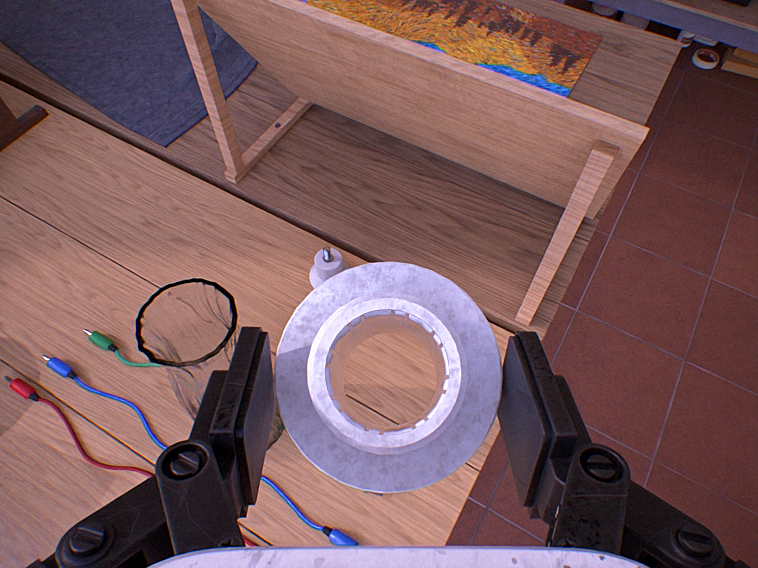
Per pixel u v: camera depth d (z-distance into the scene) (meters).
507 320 0.599
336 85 0.602
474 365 0.162
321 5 0.898
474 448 0.157
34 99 0.777
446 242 0.653
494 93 0.403
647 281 1.575
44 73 0.806
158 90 0.783
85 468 0.511
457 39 0.854
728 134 1.896
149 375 0.560
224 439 0.122
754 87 2.027
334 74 0.561
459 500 0.500
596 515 0.110
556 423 0.126
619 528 0.108
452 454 0.157
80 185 0.693
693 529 0.112
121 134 0.750
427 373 0.565
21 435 0.527
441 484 0.507
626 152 0.394
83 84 0.788
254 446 0.137
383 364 0.569
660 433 1.344
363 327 0.169
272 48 0.576
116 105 0.765
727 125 1.919
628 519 0.116
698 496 1.266
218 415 0.124
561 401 0.132
